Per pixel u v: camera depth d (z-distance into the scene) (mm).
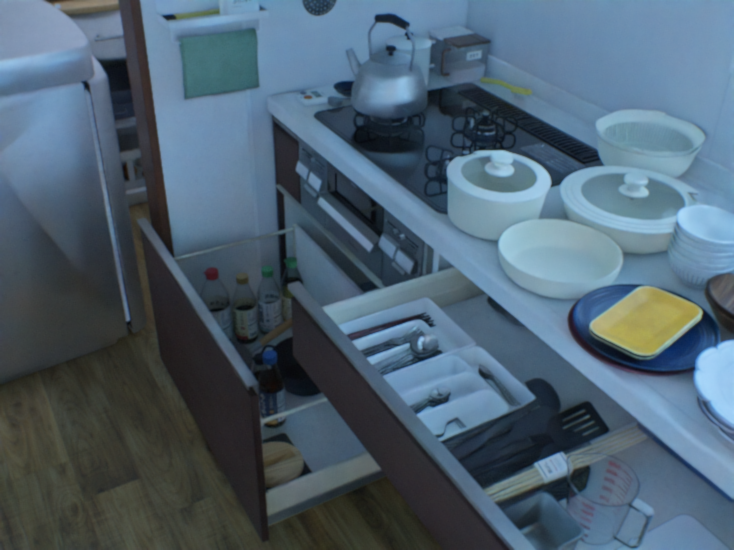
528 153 1896
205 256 2349
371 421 1353
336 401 1474
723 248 1354
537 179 1566
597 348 1249
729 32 1649
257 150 2263
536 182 1556
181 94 2071
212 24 1924
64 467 2191
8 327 2359
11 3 2460
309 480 1876
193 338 1947
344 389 1423
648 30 1827
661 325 1290
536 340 1622
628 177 1560
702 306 1401
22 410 2373
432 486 1210
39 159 2184
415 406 1401
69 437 2285
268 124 2240
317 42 2192
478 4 2334
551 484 1306
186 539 2002
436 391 1438
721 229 1441
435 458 1165
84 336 2525
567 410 1355
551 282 1370
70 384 2472
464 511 1139
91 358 2578
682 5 1731
